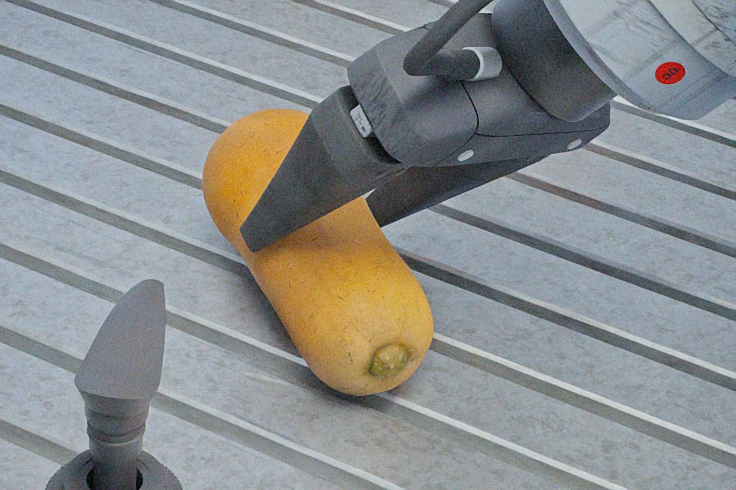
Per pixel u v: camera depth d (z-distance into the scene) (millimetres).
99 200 741
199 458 622
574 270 734
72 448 621
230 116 804
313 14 889
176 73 830
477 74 591
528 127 614
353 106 601
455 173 693
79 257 708
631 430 657
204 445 627
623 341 705
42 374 649
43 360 670
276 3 894
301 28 876
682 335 706
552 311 714
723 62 568
